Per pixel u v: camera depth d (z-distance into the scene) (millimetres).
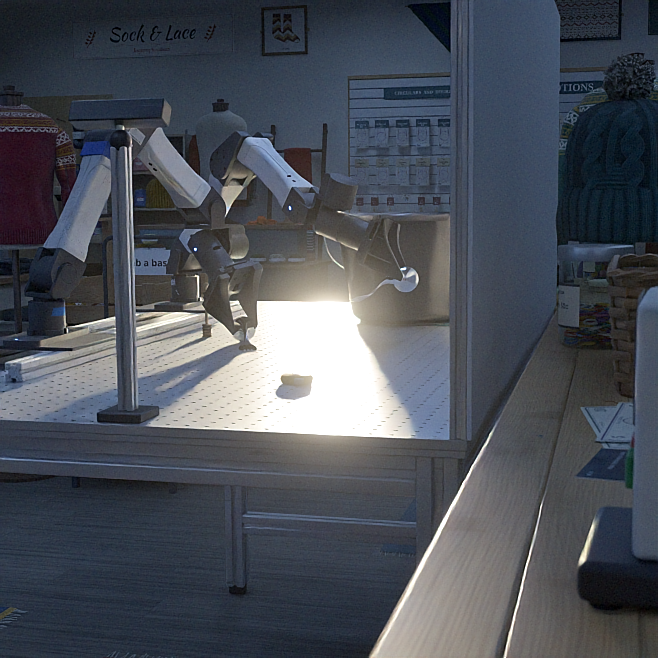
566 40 8533
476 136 1263
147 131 2035
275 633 2840
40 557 3465
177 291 2541
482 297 1348
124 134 1376
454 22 1229
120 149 1377
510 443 780
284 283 6887
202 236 2198
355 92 8978
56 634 2846
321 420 1401
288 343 2161
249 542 3600
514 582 498
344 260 2487
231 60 9222
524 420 860
